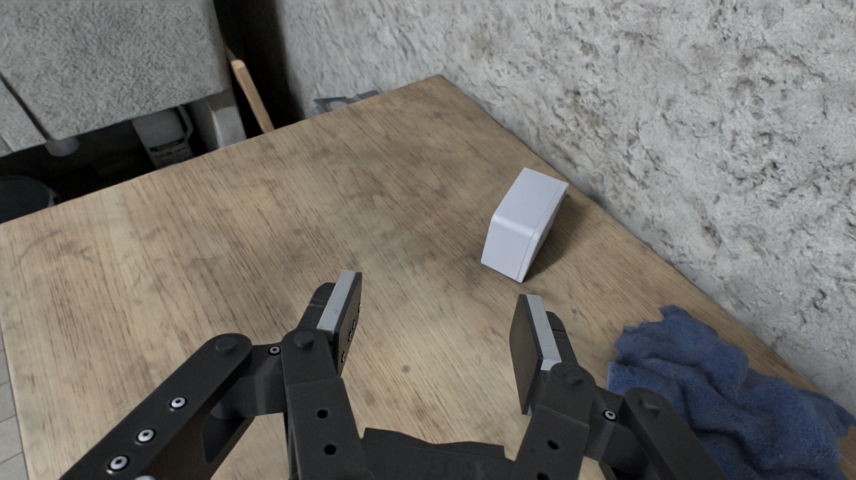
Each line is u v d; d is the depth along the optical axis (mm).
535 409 102
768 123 374
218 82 1084
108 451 86
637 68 446
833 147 345
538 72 554
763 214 409
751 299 452
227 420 119
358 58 926
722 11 366
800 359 436
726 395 376
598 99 498
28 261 451
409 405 389
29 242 465
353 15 868
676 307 414
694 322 400
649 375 375
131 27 900
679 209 477
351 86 1015
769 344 455
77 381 383
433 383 402
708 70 393
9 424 1073
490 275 478
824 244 377
